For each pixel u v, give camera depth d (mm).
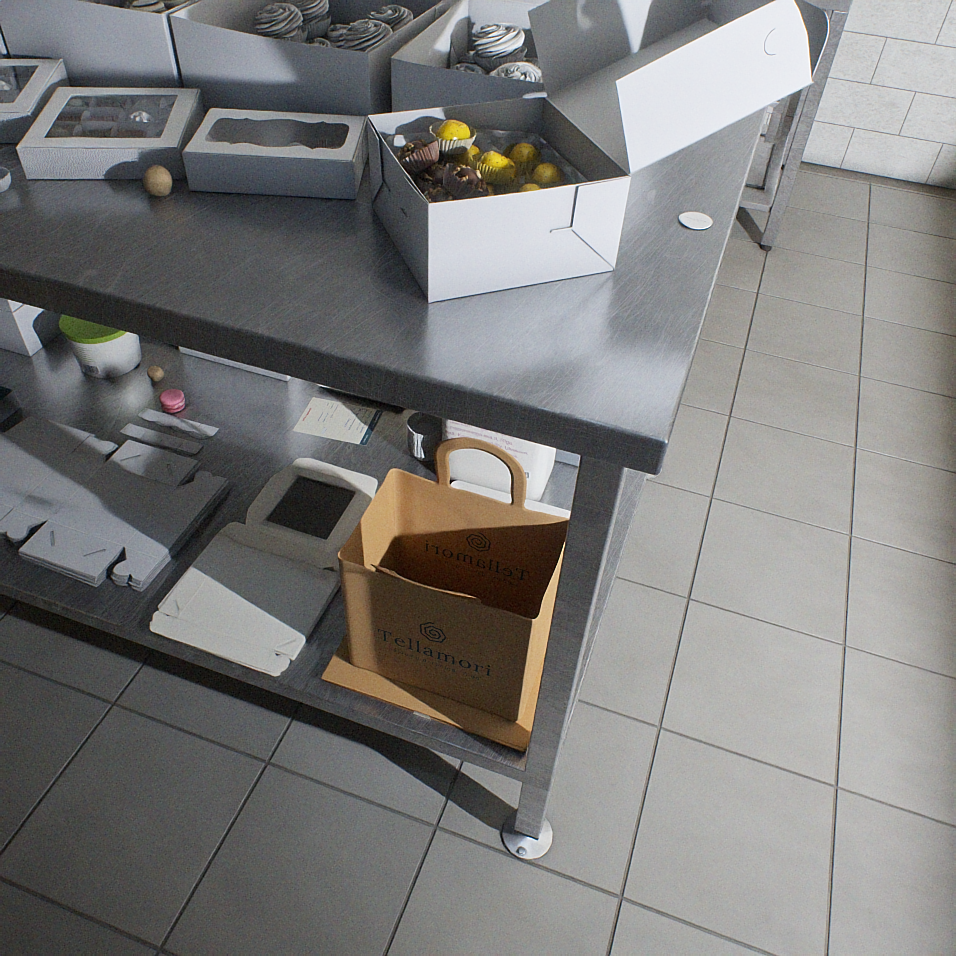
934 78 2828
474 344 728
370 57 922
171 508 1430
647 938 1231
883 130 2983
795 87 758
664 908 1261
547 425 681
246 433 1606
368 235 851
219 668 1265
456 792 1373
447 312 761
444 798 1366
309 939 1210
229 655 1241
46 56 1070
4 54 1089
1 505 1419
